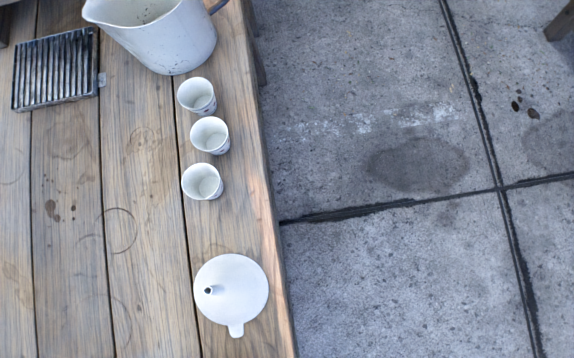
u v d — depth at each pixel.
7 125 0.712
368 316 1.320
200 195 0.640
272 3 1.618
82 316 0.621
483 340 1.270
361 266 1.359
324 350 1.306
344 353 1.299
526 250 1.324
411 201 1.399
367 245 1.373
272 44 1.573
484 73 1.479
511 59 1.484
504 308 1.288
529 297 1.288
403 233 1.373
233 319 0.586
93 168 0.677
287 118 1.498
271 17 1.602
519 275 1.313
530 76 1.463
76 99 0.701
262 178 0.650
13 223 0.667
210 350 0.596
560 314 1.266
